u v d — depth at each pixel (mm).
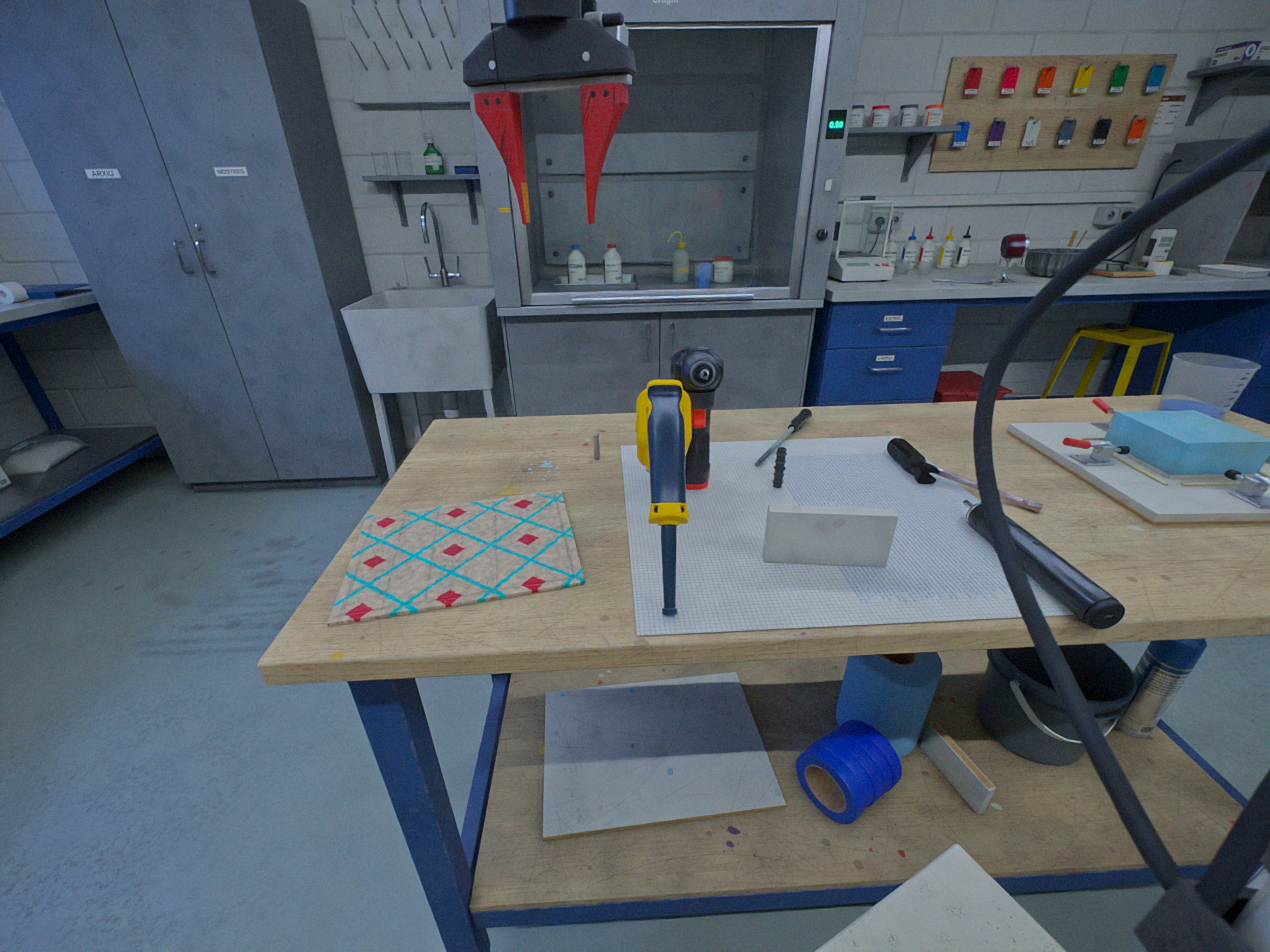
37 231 2444
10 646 1729
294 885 1113
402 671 516
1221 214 2266
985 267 2554
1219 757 1327
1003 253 2118
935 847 889
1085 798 956
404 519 716
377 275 2599
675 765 1013
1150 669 1004
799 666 1231
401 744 631
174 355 2271
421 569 620
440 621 549
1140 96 2392
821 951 391
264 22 1839
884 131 2252
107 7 1754
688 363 679
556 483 807
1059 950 389
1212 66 2297
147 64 1824
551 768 1012
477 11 1571
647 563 627
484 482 814
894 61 2306
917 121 2413
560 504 744
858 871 860
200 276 2135
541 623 544
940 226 2621
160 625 1802
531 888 847
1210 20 2295
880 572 605
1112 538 658
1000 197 2551
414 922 1053
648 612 554
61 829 1221
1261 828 105
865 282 2213
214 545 2215
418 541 670
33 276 2529
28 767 1357
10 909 1085
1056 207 2607
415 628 541
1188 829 908
